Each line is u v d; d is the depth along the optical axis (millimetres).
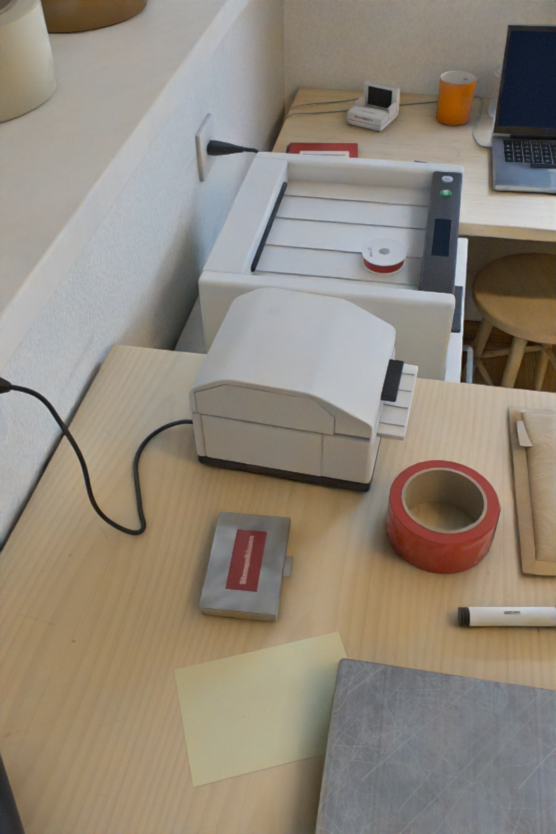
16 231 364
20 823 586
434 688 650
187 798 627
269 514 826
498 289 1847
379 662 705
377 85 1811
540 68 1661
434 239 1152
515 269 1901
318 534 806
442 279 1082
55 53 518
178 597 758
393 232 1230
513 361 1843
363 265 1164
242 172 1672
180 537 808
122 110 453
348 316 847
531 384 2273
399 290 1064
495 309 1793
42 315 856
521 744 616
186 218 1324
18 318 331
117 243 1041
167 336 1300
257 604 731
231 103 1518
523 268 1903
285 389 762
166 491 852
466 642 716
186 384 972
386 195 1310
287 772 639
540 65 1659
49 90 463
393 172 1310
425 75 1917
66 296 909
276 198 1275
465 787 594
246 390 776
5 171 405
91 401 956
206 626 735
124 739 662
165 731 666
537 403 932
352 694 648
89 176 399
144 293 1166
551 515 793
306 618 738
